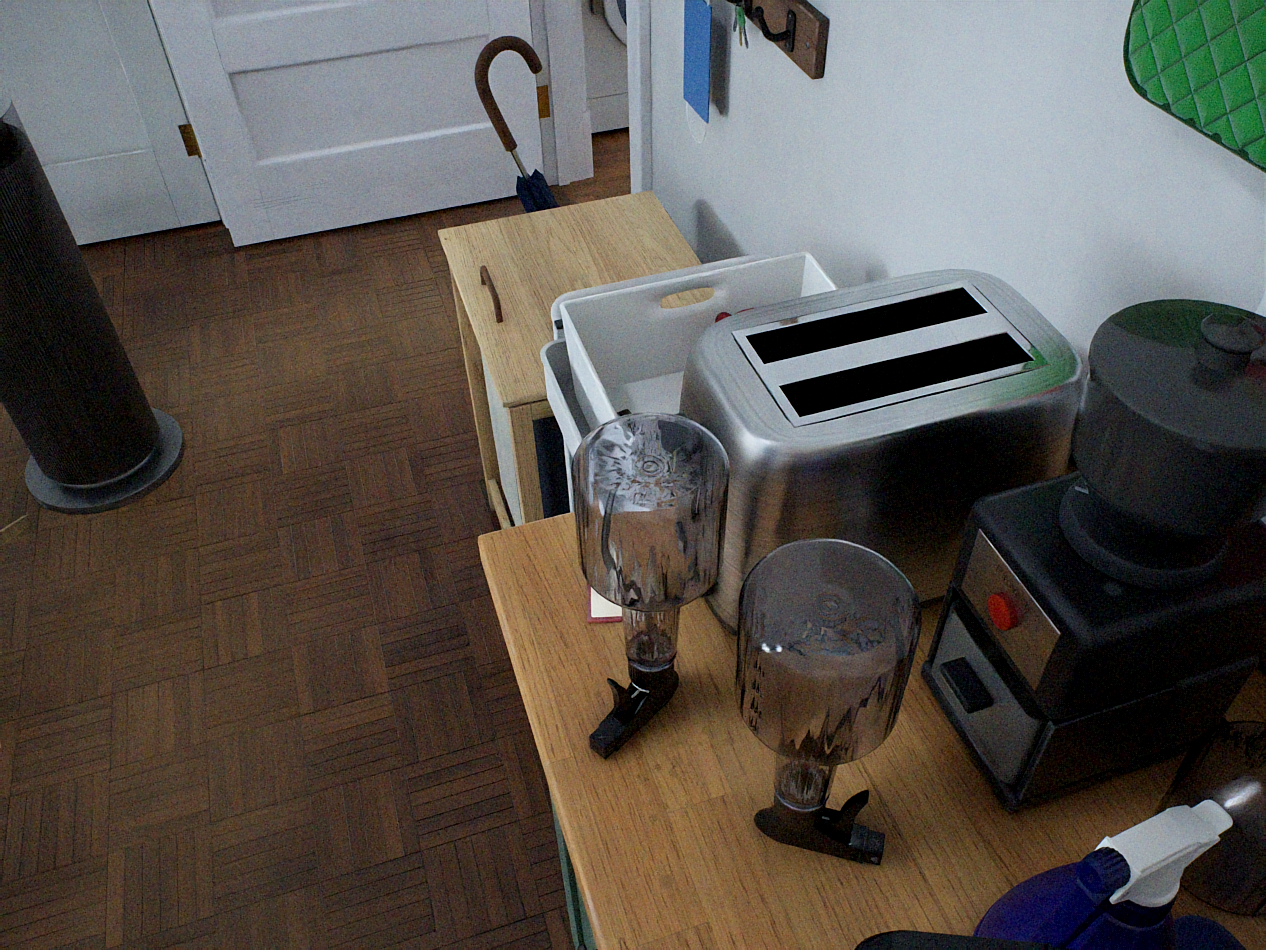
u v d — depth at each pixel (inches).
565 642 30.42
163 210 111.71
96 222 110.32
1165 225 31.07
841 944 24.20
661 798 26.88
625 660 29.93
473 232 65.83
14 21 96.27
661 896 25.08
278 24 97.44
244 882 62.12
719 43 60.43
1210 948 23.84
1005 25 35.88
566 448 53.35
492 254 64.01
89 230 110.65
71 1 96.64
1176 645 22.51
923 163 42.83
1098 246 34.05
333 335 100.02
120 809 65.61
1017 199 37.50
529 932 59.70
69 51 99.31
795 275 49.02
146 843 63.98
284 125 104.17
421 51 103.60
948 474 26.85
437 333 99.91
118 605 77.19
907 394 26.37
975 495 27.79
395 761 67.61
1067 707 22.93
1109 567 22.26
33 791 66.60
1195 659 23.32
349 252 110.22
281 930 60.06
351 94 104.23
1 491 85.90
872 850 25.11
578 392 48.22
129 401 82.56
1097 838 25.89
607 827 26.35
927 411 25.97
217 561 80.07
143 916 60.80
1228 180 28.51
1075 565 22.64
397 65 103.76
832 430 25.54
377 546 80.80
